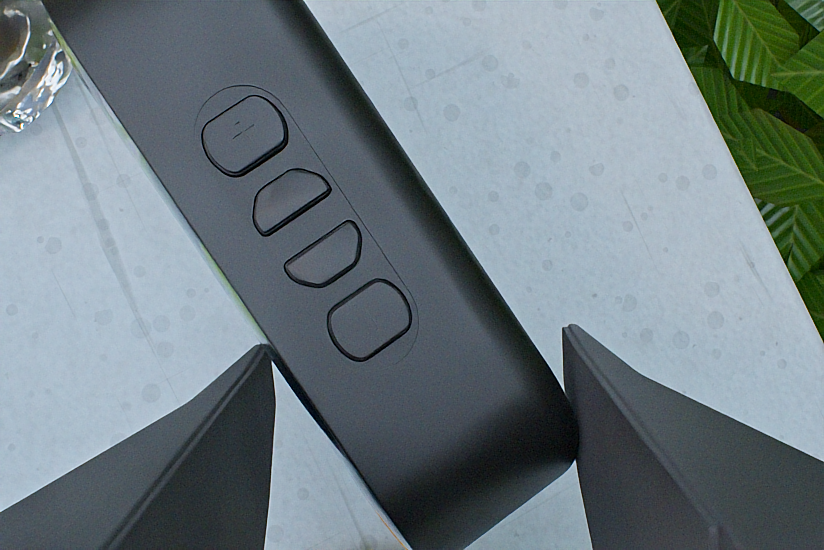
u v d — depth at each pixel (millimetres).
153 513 94
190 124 122
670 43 220
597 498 126
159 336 202
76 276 201
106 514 91
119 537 87
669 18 393
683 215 218
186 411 119
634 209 216
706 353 217
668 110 219
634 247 216
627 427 106
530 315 212
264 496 139
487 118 213
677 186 218
